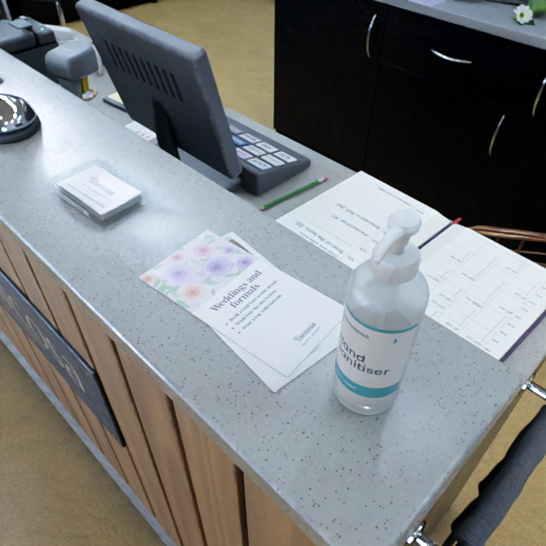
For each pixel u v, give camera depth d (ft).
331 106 7.691
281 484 1.206
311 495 1.189
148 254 1.772
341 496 1.189
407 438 1.296
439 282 2.573
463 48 5.852
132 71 2.783
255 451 1.264
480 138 6.256
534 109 5.549
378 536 1.127
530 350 2.332
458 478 2.628
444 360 1.472
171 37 2.364
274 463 1.242
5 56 2.966
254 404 1.358
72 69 3.084
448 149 6.647
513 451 2.390
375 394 1.263
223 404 1.356
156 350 1.479
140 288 1.655
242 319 1.561
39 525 4.428
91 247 1.793
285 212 3.034
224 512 1.926
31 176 2.098
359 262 2.668
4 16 7.949
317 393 1.386
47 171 2.126
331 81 7.451
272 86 10.758
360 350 1.165
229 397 1.372
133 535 4.384
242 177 3.137
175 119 2.819
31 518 4.468
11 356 5.694
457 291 2.530
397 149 7.225
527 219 6.354
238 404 1.357
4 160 2.180
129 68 2.784
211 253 1.773
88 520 4.465
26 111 2.283
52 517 4.477
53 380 3.826
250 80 10.949
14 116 2.237
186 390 1.385
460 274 2.618
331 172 3.350
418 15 6.032
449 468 1.243
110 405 2.609
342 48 7.026
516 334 2.341
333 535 1.127
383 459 1.255
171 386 1.401
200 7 14.300
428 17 5.959
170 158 2.216
